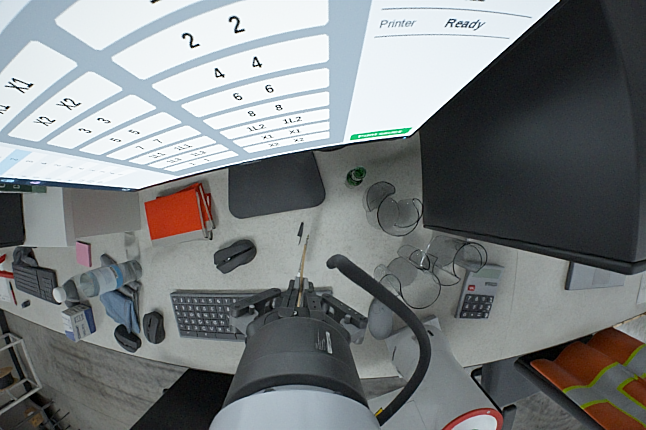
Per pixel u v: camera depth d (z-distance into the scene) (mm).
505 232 190
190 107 126
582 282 380
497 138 190
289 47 92
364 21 79
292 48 93
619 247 81
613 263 85
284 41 87
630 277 380
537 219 149
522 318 413
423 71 123
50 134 94
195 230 389
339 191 415
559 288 401
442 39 91
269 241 431
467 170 251
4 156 88
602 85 78
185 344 468
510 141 173
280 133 208
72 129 101
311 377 71
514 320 415
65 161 136
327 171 413
